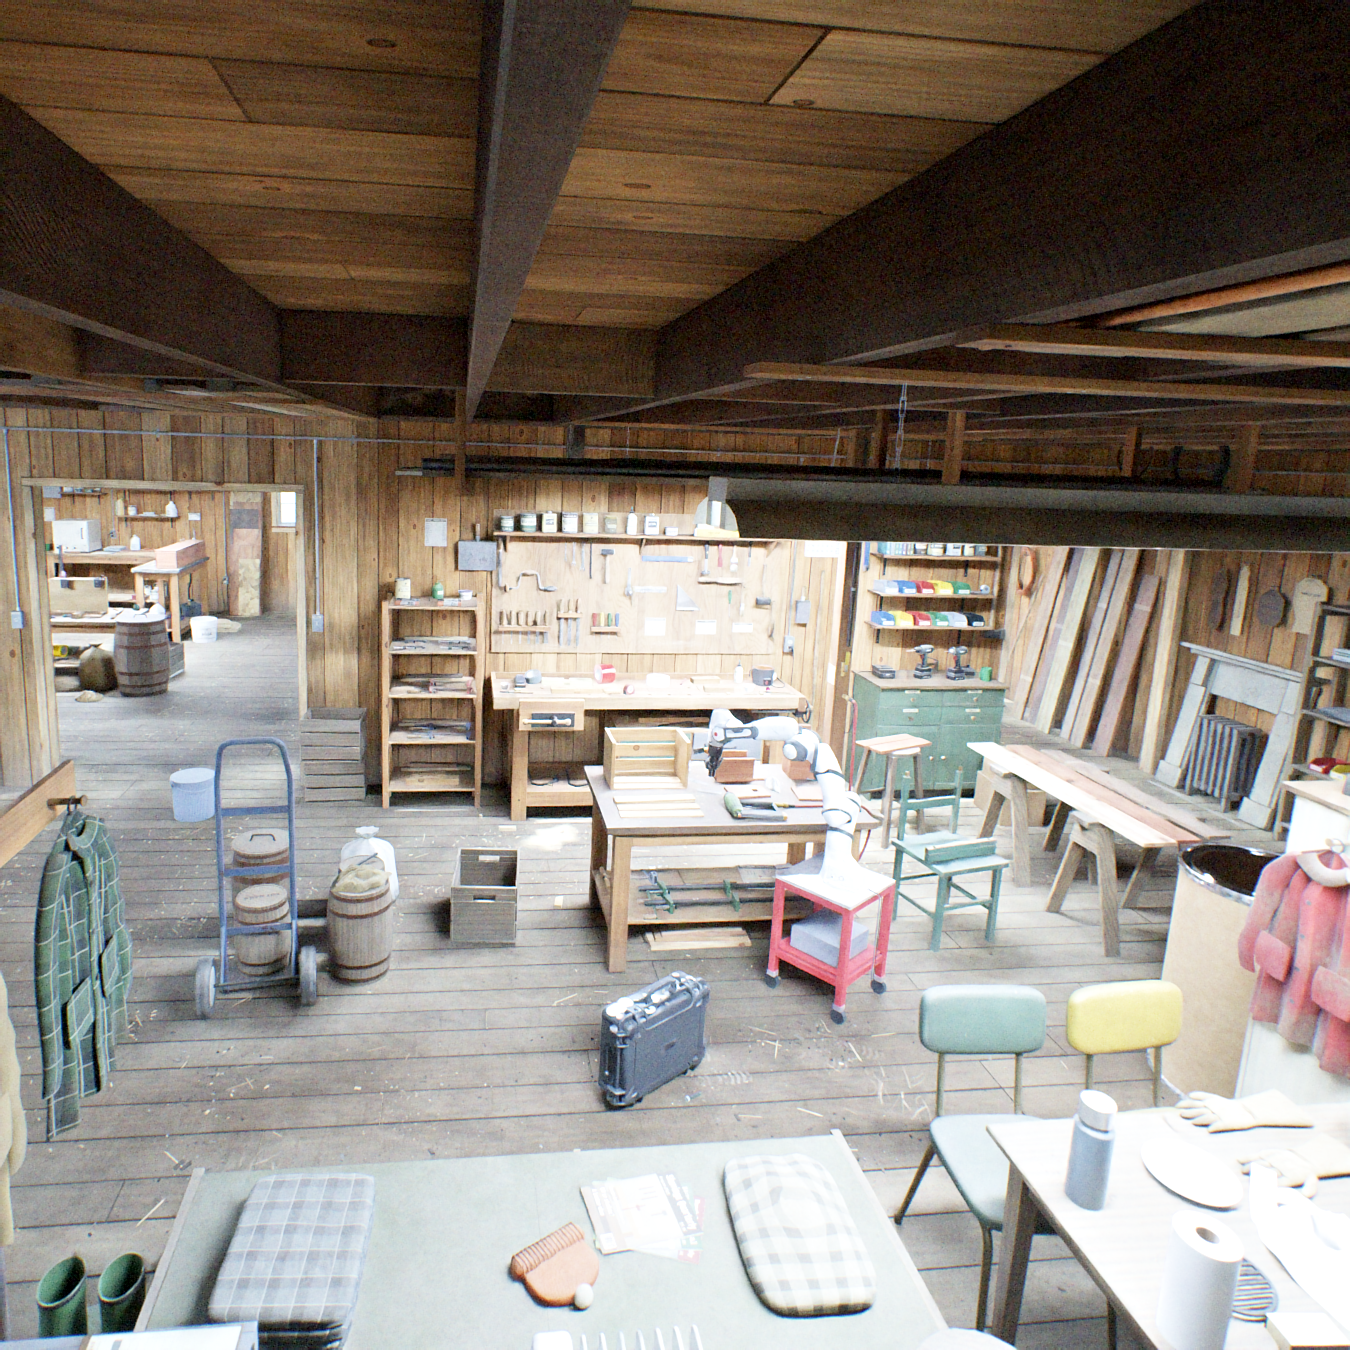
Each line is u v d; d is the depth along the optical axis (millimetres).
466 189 1394
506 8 342
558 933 4560
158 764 6728
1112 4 770
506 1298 2128
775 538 1479
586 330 2852
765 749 6142
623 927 4196
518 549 6292
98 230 1334
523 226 664
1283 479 6301
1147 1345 1837
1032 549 9086
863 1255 2220
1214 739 6546
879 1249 2294
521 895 4941
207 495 12601
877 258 1348
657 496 6358
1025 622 9183
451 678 6338
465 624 6359
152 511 12552
